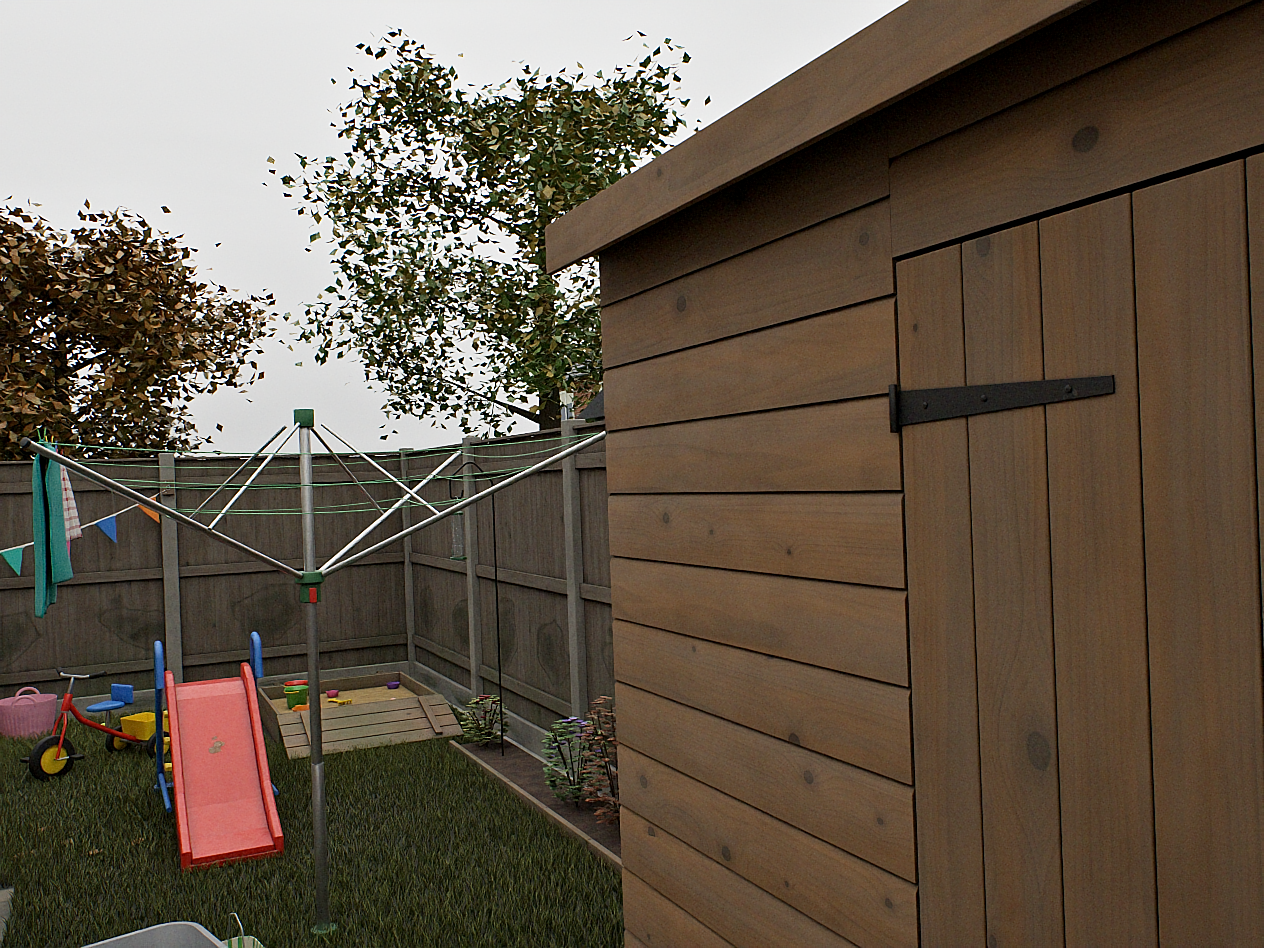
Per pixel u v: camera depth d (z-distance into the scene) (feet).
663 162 5.120
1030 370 3.488
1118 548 3.207
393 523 27.768
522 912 12.103
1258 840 2.843
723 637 5.311
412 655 27.772
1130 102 3.115
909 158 3.980
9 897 13.643
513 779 17.827
